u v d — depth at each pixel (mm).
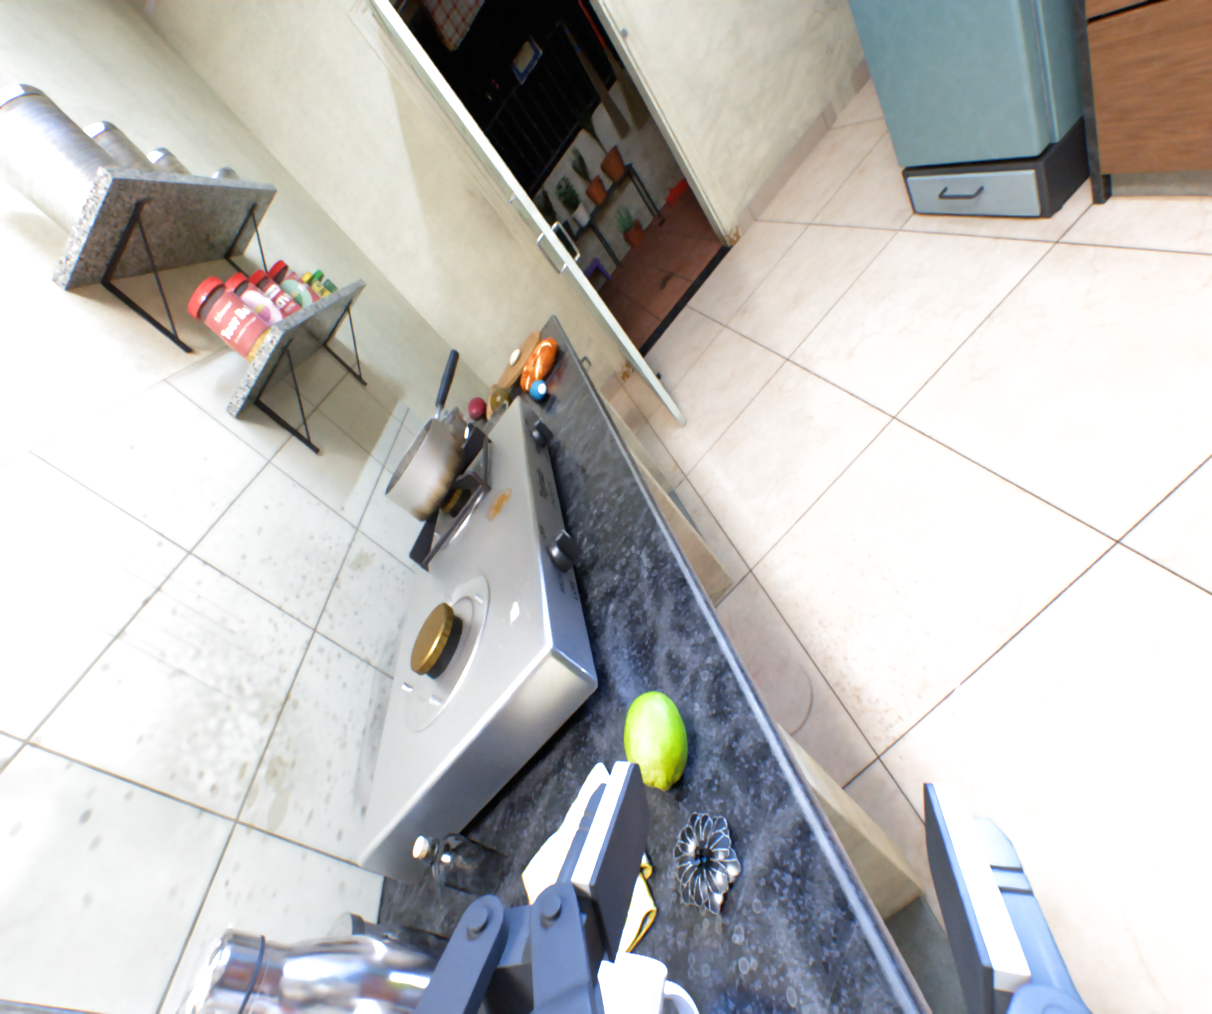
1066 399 1045
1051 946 74
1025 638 895
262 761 607
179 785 519
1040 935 75
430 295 2578
